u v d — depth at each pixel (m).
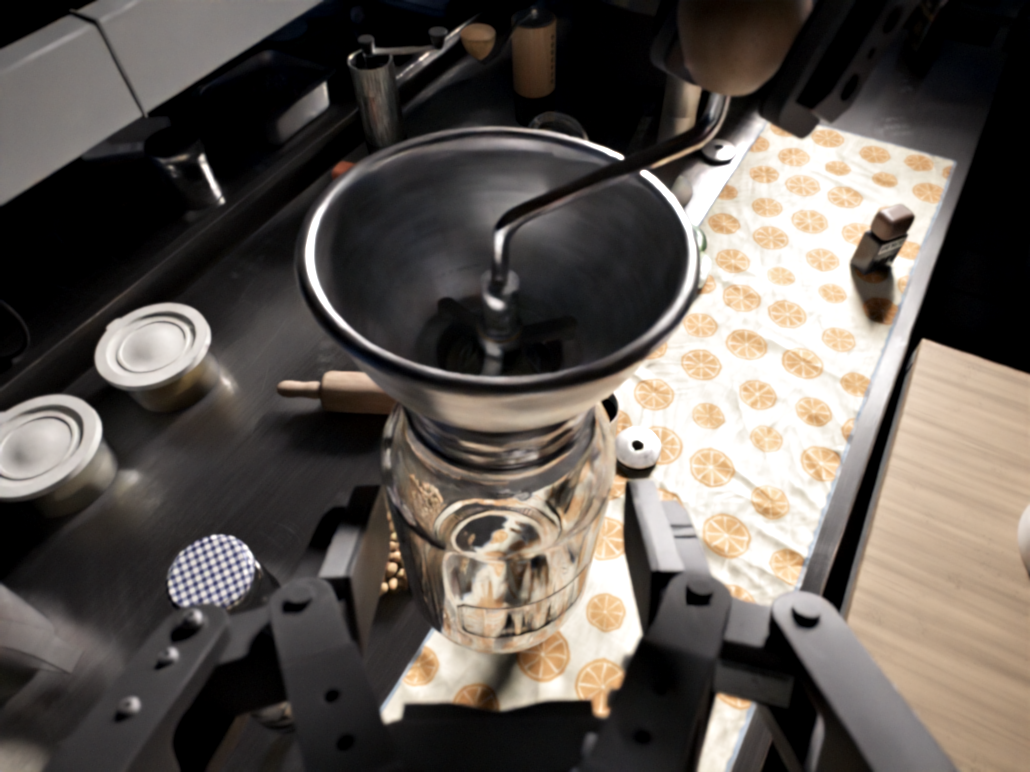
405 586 0.600
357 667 0.110
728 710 0.547
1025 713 0.537
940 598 0.591
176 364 0.689
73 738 0.104
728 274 0.834
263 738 0.542
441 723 0.107
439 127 1.029
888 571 0.606
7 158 0.642
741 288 0.820
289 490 0.672
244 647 0.127
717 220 0.892
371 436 0.707
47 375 0.754
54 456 0.633
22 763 0.535
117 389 0.749
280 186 0.938
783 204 0.908
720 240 0.870
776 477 0.669
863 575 0.604
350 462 0.690
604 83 1.091
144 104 0.735
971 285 2.021
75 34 0.650
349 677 0.108
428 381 0.164
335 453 0.696
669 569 0.139
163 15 0.714
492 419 0.182
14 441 0.643
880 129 1.004
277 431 0.713
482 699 0.555
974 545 0.619
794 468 0.675
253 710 0.131
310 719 0.101
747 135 1.002
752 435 0.698
